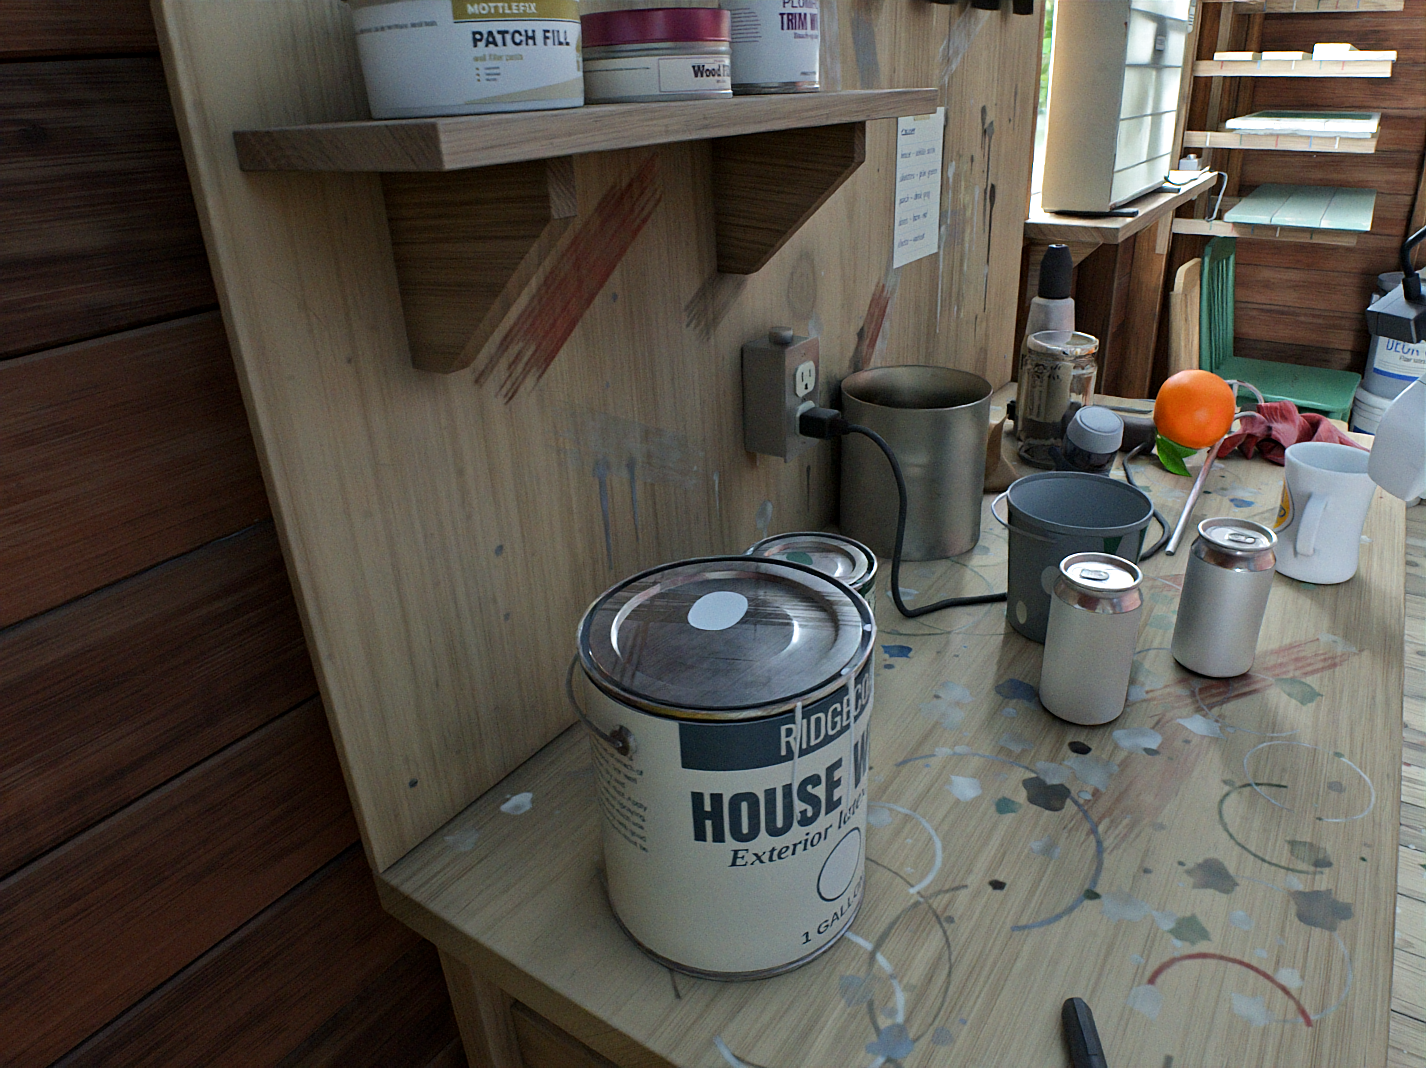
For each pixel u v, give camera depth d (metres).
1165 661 0.806
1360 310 3.289
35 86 0.444
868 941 0.557
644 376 0.739
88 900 0.553
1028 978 0.527
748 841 0.489
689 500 0.829
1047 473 0.875
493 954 0.563
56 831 0.529
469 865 0.624
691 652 0.510
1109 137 1.406
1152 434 1.216
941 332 1.245
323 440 0.514
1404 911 1.613
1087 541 0.774
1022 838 0.627
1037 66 1.385
